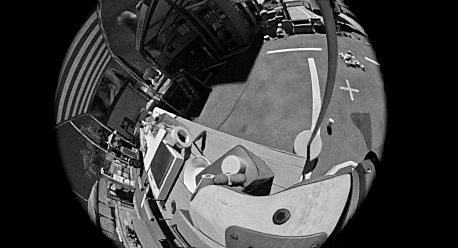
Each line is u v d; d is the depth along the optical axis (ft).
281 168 0.753
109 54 2.538
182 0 4.954
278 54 5.160
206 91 7.682
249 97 4.764
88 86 1.733
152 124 3.007
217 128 4.908
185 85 6.527
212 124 5.278
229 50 9.716
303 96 3.071
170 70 20.489
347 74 1.734
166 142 1.889
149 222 3.419
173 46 19.543
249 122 4.042
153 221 3.377
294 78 3.688
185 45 21.611
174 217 0.781
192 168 1.213
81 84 1.081
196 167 1.236
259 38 8.084
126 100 16.735
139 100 19.130
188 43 22.029
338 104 1.924
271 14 13.324
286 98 3.527
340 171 0.834
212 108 6.026
